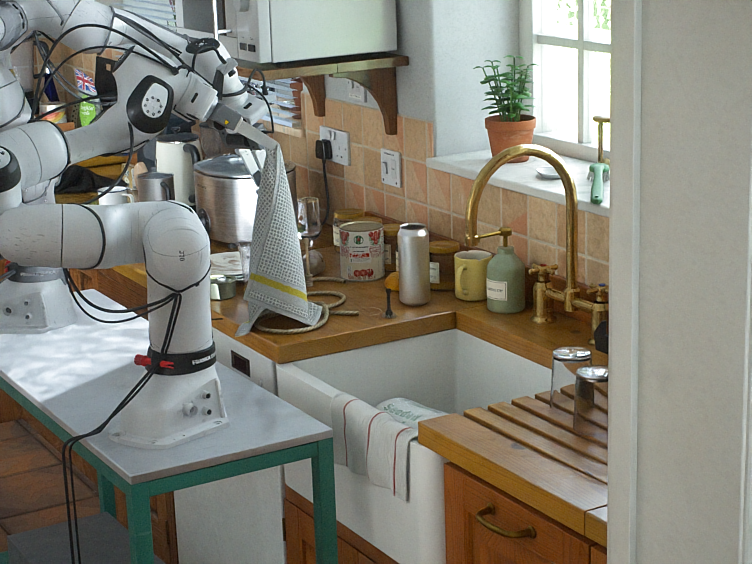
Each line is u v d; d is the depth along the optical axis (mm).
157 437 2700
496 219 3428
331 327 3201
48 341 3317
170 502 3823
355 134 3917
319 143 4018
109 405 2910
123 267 3789
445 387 3325
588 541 2317
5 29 3188
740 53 1389
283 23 3483
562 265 3241
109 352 3228
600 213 3069
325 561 2805
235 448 2676
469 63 3615
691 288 1498
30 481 4737
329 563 2810
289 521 3221
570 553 2348
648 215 1537
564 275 3241
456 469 2606
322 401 2949
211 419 2780
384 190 3838
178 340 2732
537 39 3628
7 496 4628
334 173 4047
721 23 1404
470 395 3298
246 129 3105
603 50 3424
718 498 1512
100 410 2885
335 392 2936
